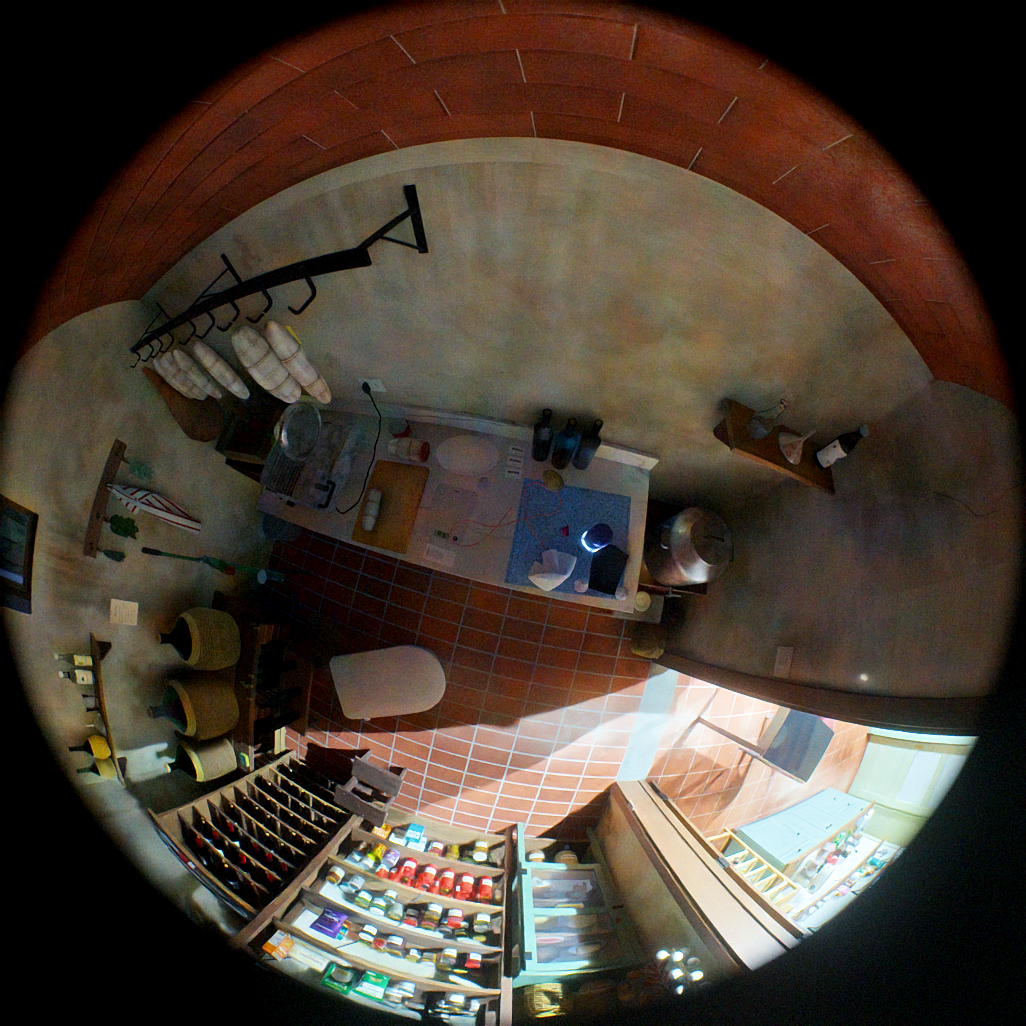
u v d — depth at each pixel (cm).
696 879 38.4
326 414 129.0
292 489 104.5
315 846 66.4
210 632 102.0
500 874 85.4
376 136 19.3
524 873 81.2
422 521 112.0
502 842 119.3
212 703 89.9
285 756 132.9
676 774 142.7
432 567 106.7
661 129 13.6
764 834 79.8
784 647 70.6
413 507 111.4
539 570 104.2
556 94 11.6
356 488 116.4
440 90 10.8
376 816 104.3
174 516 93.8
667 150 17.8
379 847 86.8
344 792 108.7
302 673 151.1
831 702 39.4
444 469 118.4
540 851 111.1
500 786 147.2
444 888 67.9
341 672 129.5
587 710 165.1
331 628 180.5
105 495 48.8
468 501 112.3
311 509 113.8
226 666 113.1
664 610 180.1
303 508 114.0
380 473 115.9
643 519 111.5
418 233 44.7
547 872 85.6
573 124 17.8
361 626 182.3
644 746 153.5
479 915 49.7
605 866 86.1
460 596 189.6
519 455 119.9
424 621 184.4
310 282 34.4
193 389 64.3
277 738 139.0
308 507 110.9
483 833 123.5
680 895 32.9
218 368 53.7
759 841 74.2
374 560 196.6
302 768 134.2
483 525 111.0
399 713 125.9
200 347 44.8
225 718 94.4
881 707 20.5
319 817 92.8
